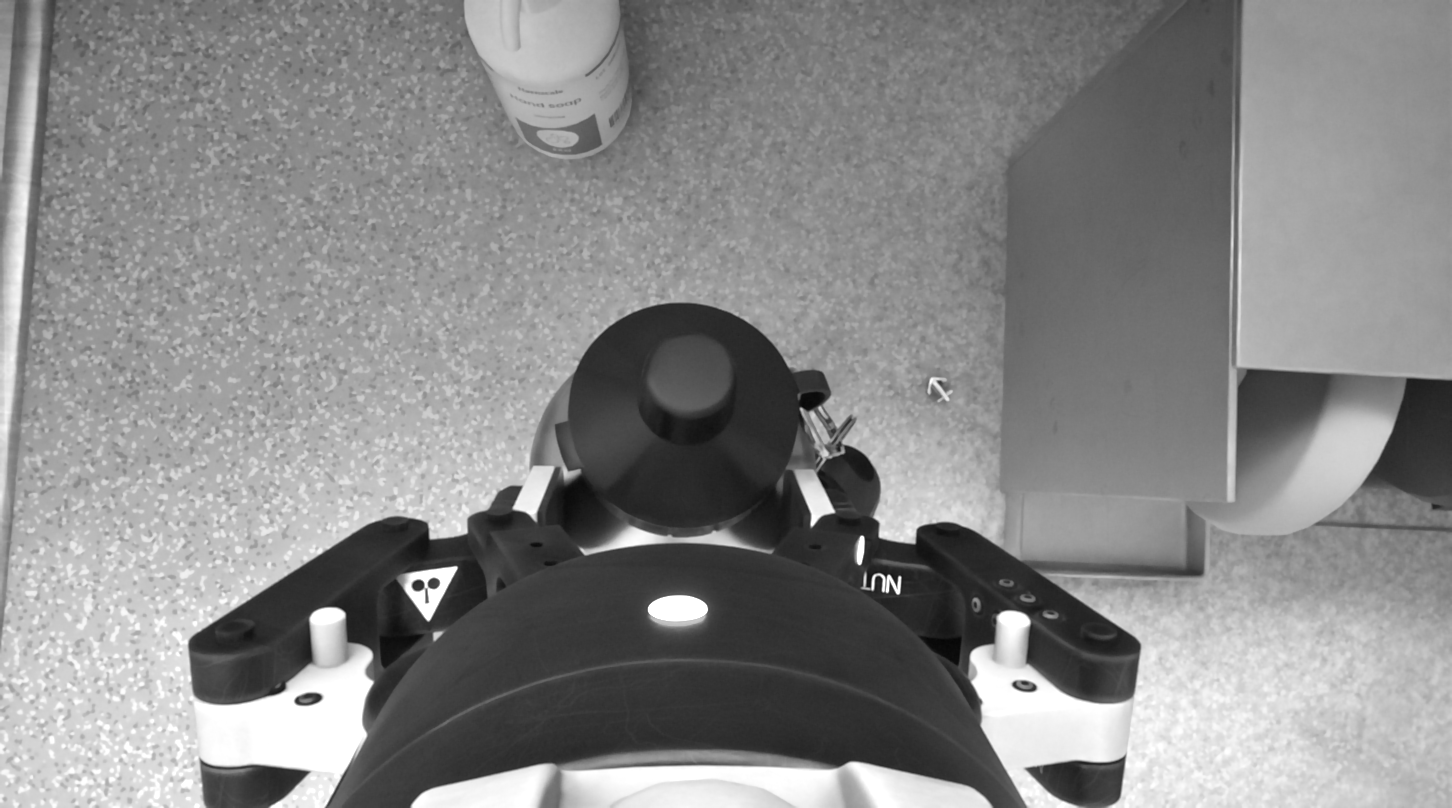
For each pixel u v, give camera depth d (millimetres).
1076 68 534
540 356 514
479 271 514
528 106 444
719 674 80
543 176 518
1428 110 304
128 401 504
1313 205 301
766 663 83
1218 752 518
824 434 518
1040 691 148
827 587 106
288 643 143
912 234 525
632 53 524
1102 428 393
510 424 511
